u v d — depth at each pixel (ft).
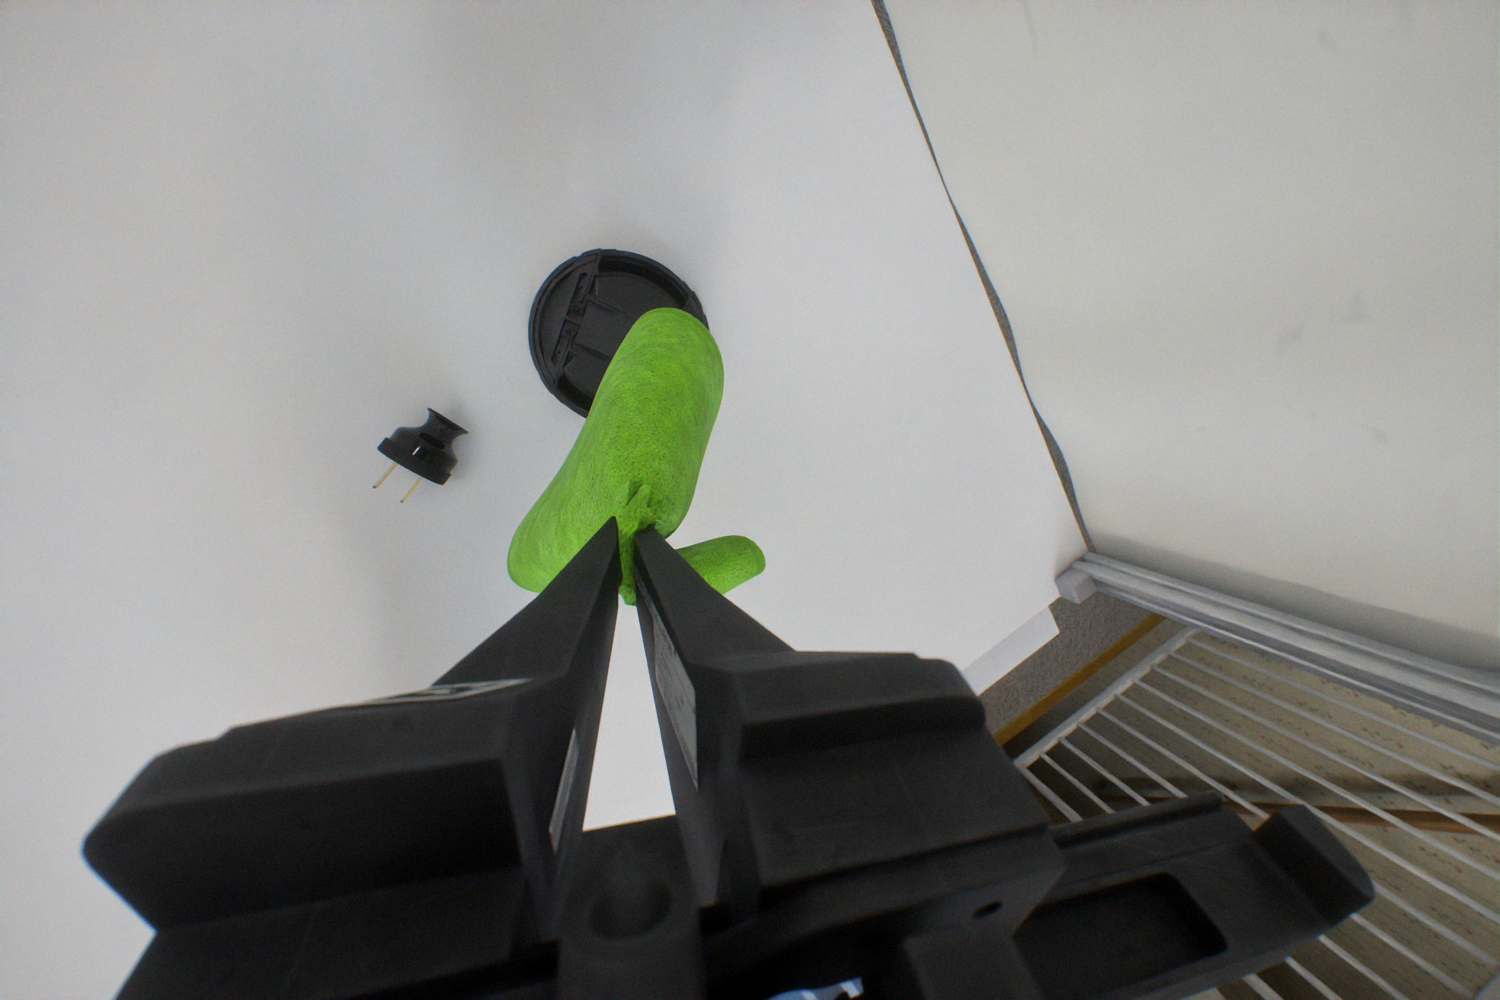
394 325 0.843
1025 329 1.114
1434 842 2.713
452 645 0.944
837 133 0.982
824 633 1.146
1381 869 4.958
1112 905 0.207
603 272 0.892
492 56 0.821
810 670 0.174
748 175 0.952
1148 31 0.641
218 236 0.767
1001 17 0.786
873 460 1.111
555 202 0.876
